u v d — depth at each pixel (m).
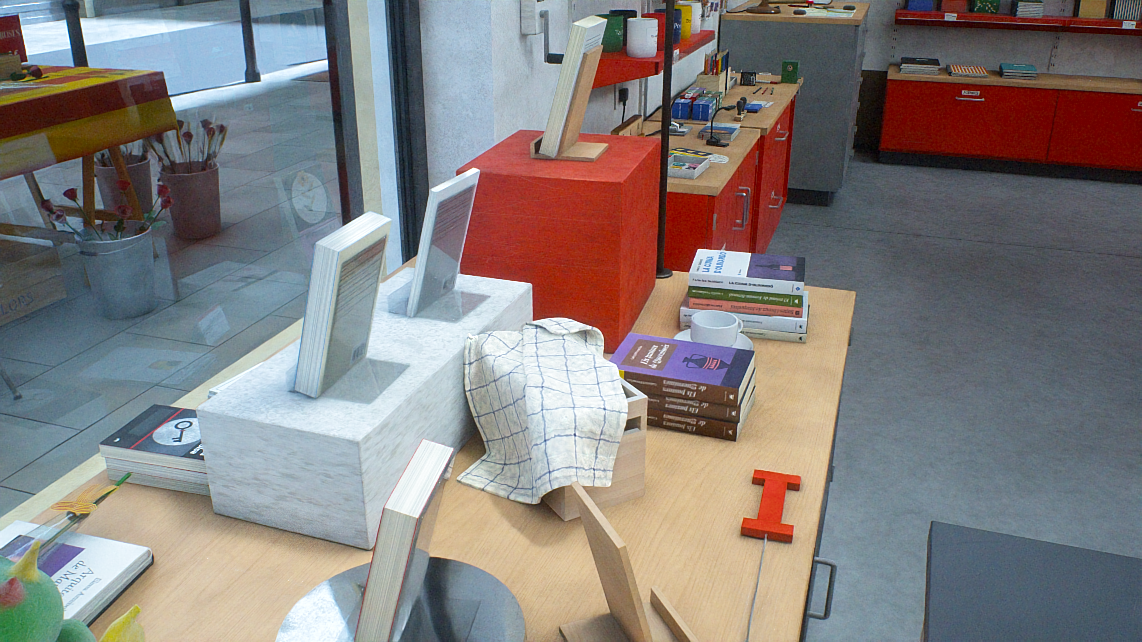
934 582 0.867
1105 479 2.456
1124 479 2.455
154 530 1.235
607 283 1.685
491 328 1.474
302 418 1.182
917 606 2.004
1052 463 2.529
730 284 1.781
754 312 1.792
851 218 4.579
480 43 2.091
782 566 1.171
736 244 3.109
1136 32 5.239
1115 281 3.802
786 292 1.761
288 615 1.012
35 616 0.810
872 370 3.050
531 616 1.087
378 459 1.185
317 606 1.026
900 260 4.024
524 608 1.100
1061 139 5.202
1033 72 5.206
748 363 1.492
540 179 1.644
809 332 1.829
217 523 1.250
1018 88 5.177
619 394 1.257
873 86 5.794
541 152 1.732
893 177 5.302
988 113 5.272
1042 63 5.462
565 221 1.661
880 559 2.153
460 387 1.392
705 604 1.106
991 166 5.424
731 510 1.282
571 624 1.063
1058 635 0.801
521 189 1.661
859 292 3.680
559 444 1.189
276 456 1.189
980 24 5.477
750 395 1.524
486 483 1.334
